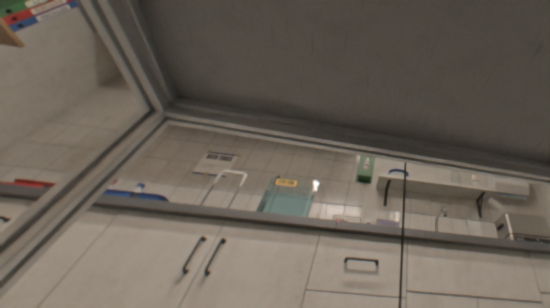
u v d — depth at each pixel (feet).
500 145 2.208
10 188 3.105
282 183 4.612
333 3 1.432
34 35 5.145
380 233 3.555
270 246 3.272
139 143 1.704
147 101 1.771
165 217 3.280
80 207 1.389
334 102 1.928
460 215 5.870
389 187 5.959
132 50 1.486
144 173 5.214
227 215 3.346
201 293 2.829
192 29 1.561
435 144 2.192
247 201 5.207
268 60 1.695
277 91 1.871
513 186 6.327
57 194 1.343
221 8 1.468
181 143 5.828
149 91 1.691
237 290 2.904
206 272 2.900
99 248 2.937
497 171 2.189
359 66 1.707
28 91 5.211
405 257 3.480
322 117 2.039
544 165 2.314
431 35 1.544
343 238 3.502
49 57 5.442
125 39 1.437
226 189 5.296
